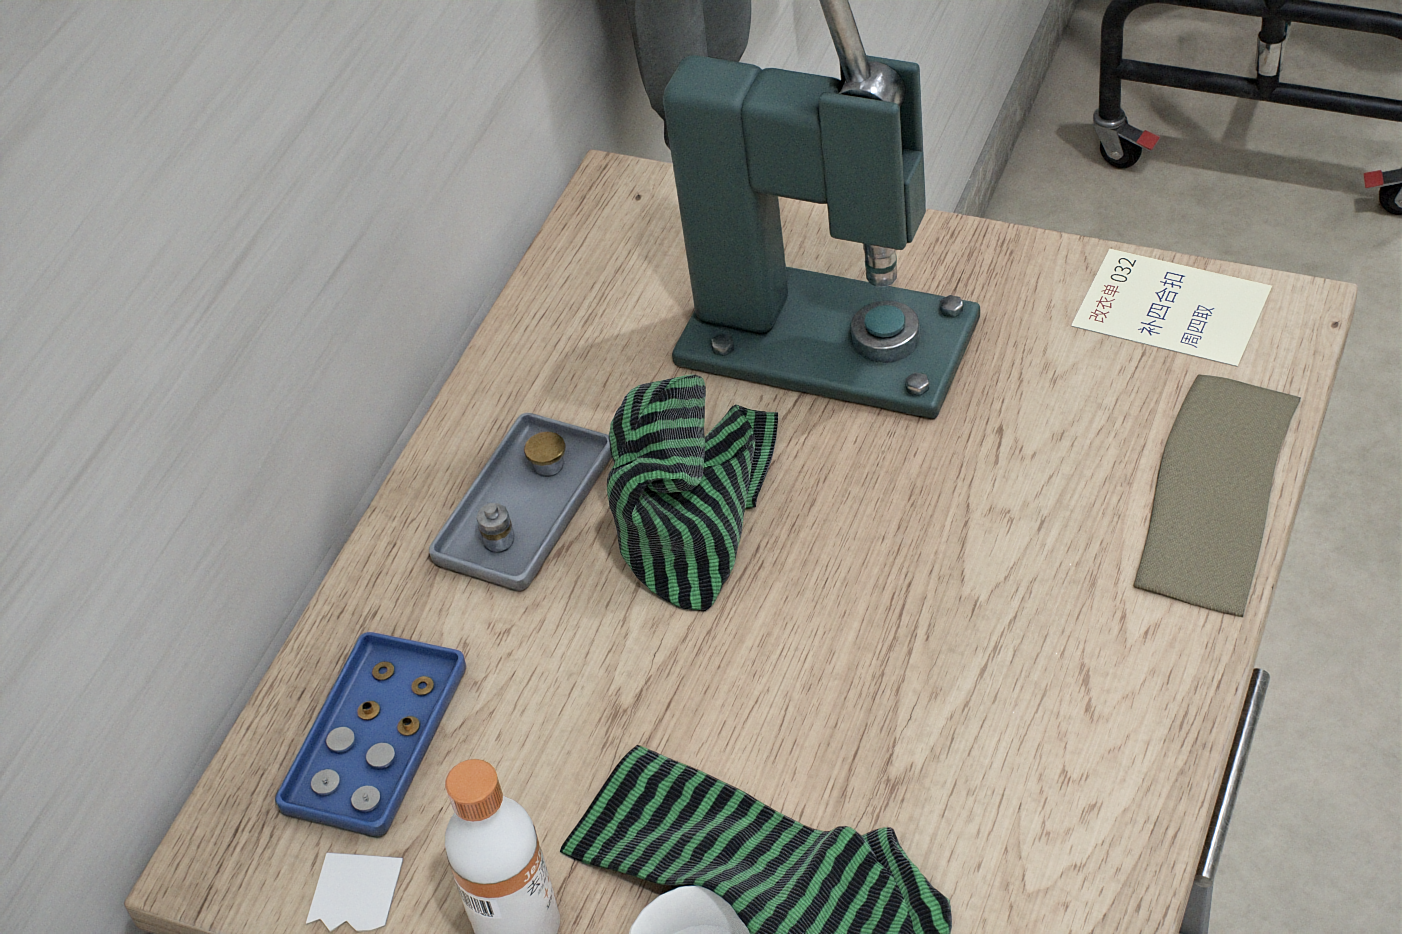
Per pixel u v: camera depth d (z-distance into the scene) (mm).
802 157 1217
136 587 1129
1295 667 2186
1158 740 1137
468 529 1277
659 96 1492
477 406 1345
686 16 1469
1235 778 1217
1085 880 1089
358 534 1287
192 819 1168
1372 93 2731
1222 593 1191
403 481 1311
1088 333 1332
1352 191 2621
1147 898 1079
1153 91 2777
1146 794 1117
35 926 1108
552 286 1408
